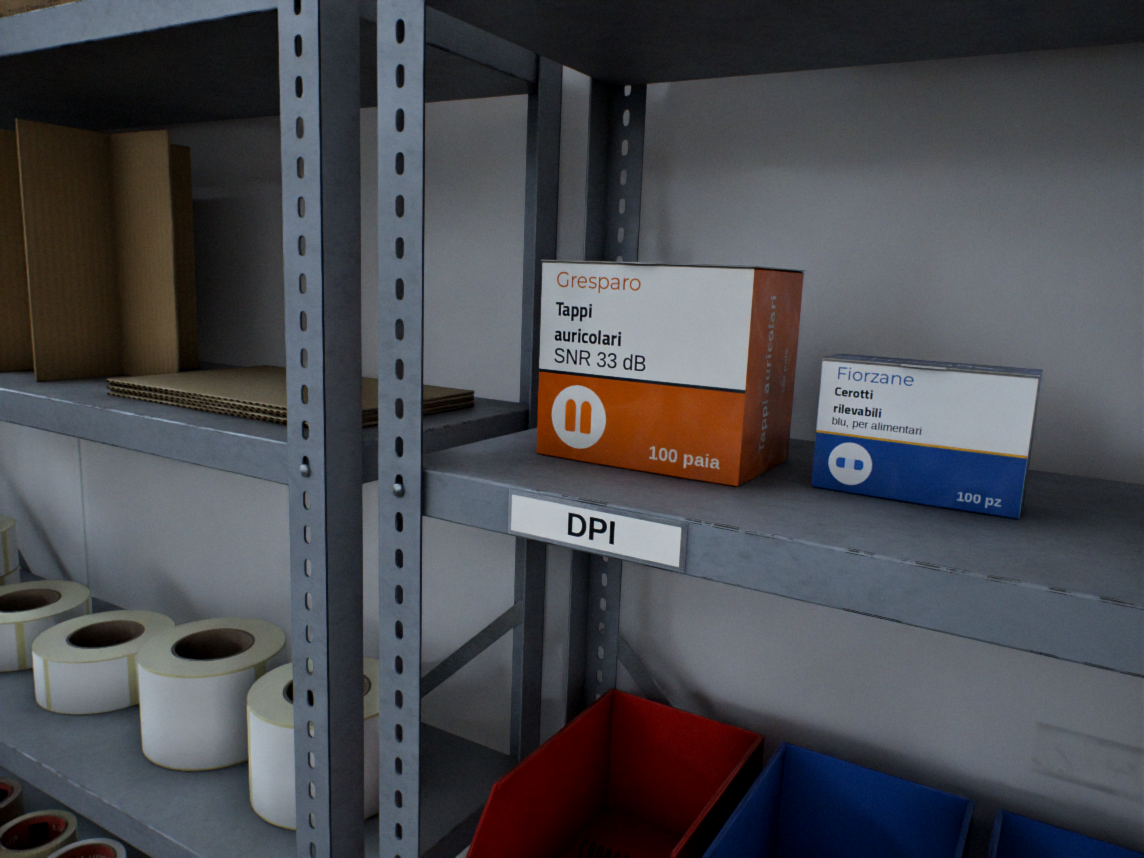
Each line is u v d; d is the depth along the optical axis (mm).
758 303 520
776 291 547
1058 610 372
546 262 579
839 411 523
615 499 491
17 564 1226
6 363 915
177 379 802
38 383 843
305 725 636
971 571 390
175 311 869
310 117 551
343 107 563
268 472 626
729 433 528
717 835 598
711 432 534
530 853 707
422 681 968
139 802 809
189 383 779
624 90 749
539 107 753
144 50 684
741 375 519
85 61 731
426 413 749
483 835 641
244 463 638
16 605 1138
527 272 823
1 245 896
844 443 524
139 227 879
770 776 695
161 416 693
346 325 590
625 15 542
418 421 539
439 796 837
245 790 834
